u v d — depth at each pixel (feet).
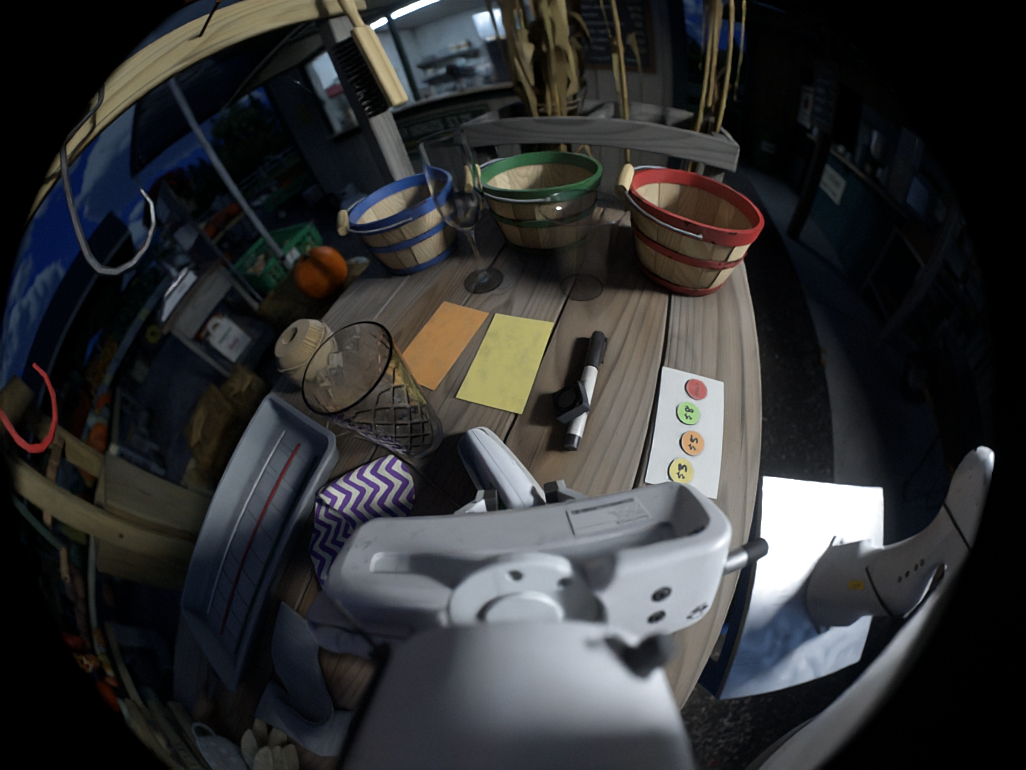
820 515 0.944
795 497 1.058
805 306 3.946
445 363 1.145
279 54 2.289
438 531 0.476
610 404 0.934
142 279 8.363
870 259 2.853
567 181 1.356
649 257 1.062
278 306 4.208
